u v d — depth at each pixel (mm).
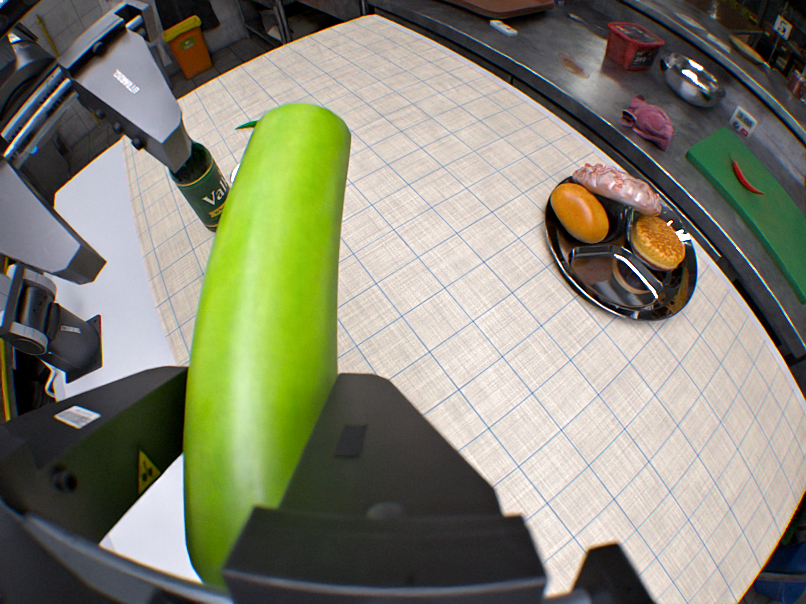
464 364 419
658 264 415
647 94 675
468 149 559
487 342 428
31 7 65
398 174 543
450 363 420
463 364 419
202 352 101
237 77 723
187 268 499
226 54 2491
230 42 2565
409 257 481
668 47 780
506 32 771
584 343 418
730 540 281
